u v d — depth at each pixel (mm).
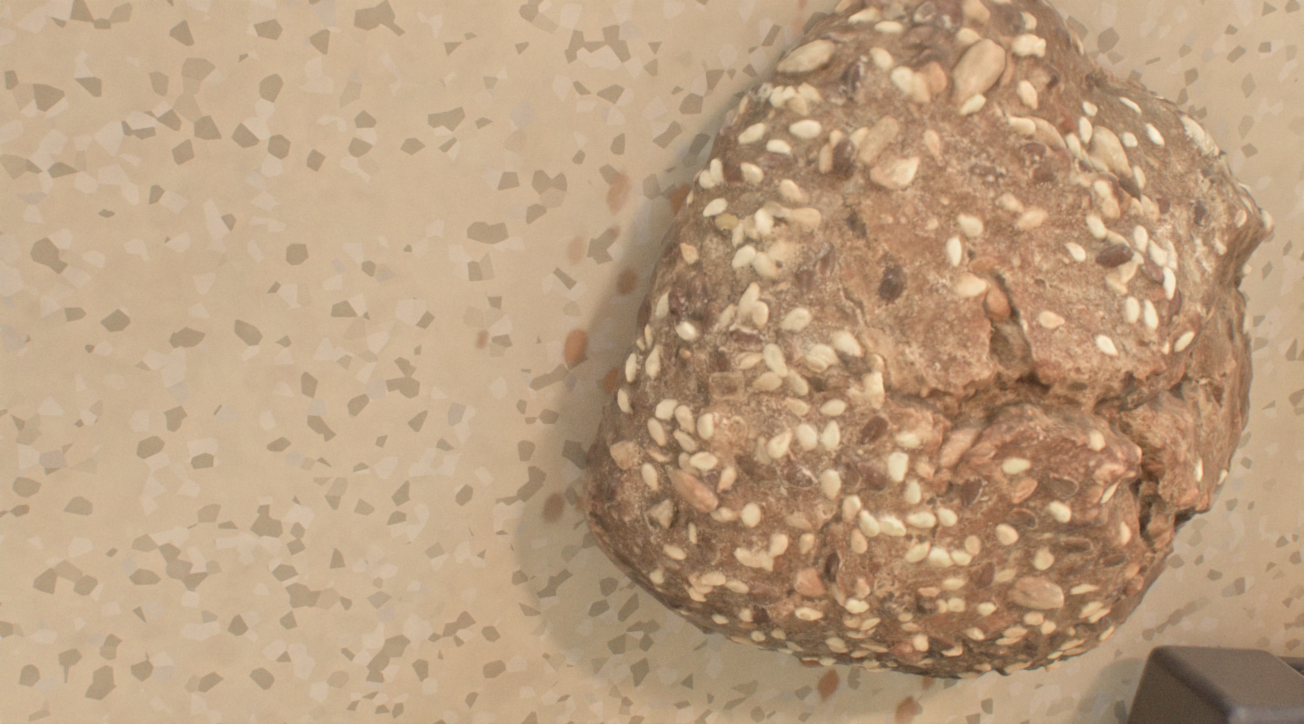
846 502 206
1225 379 234
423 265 215
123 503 213
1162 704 270
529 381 226
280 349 212
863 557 210
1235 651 278
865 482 205
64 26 190
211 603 222
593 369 229
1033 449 205
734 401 205
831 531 209
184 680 225
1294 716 259
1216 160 235
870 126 202
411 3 202
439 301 218
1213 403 231
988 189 204
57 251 199
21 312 200
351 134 206
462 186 213
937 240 203
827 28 211
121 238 201
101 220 199
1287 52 250
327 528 224
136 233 201
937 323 203
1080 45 223
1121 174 217
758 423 205
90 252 200
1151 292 214
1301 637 297
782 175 204
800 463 205
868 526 207
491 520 232
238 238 205
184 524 217
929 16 205
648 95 217
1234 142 253
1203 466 230
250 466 217
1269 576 289
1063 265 208
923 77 202
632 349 218
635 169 220
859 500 206
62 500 210
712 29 217
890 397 204
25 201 195
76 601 215
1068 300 208
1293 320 270
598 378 230
